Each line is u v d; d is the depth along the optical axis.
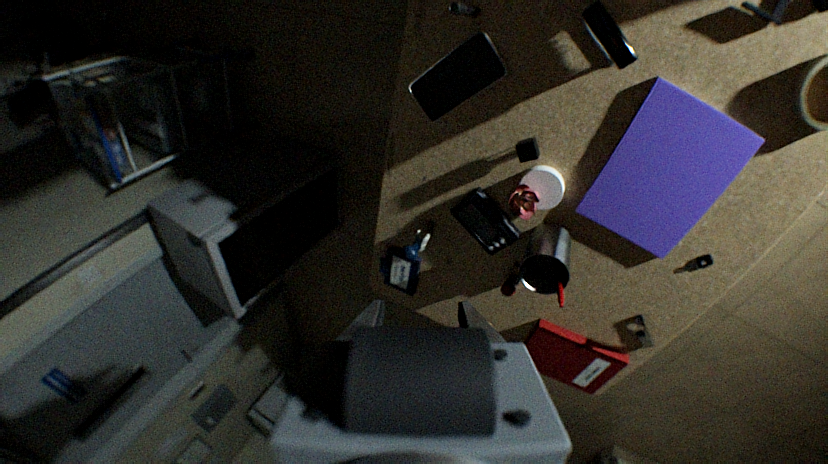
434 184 0.583
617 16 0.314
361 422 0.082
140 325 1.535
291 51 1.395
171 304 1.712
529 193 0.475
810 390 1.076
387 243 0.727
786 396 1.165
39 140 1.561
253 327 2.484
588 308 0.581
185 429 2.067
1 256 0.901
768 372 1.162
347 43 1.260
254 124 1.716
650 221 0.428
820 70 0.225
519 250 0.581
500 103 0.448
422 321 2.151
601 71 0.360
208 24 1.495
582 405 1.932
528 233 0.552
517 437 0.081
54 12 2.135
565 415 2.075
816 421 1.128
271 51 1.440
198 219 1.106
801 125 0.265
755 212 0.348
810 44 0.218
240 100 1.731
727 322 1.160
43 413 1.064
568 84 0.389
